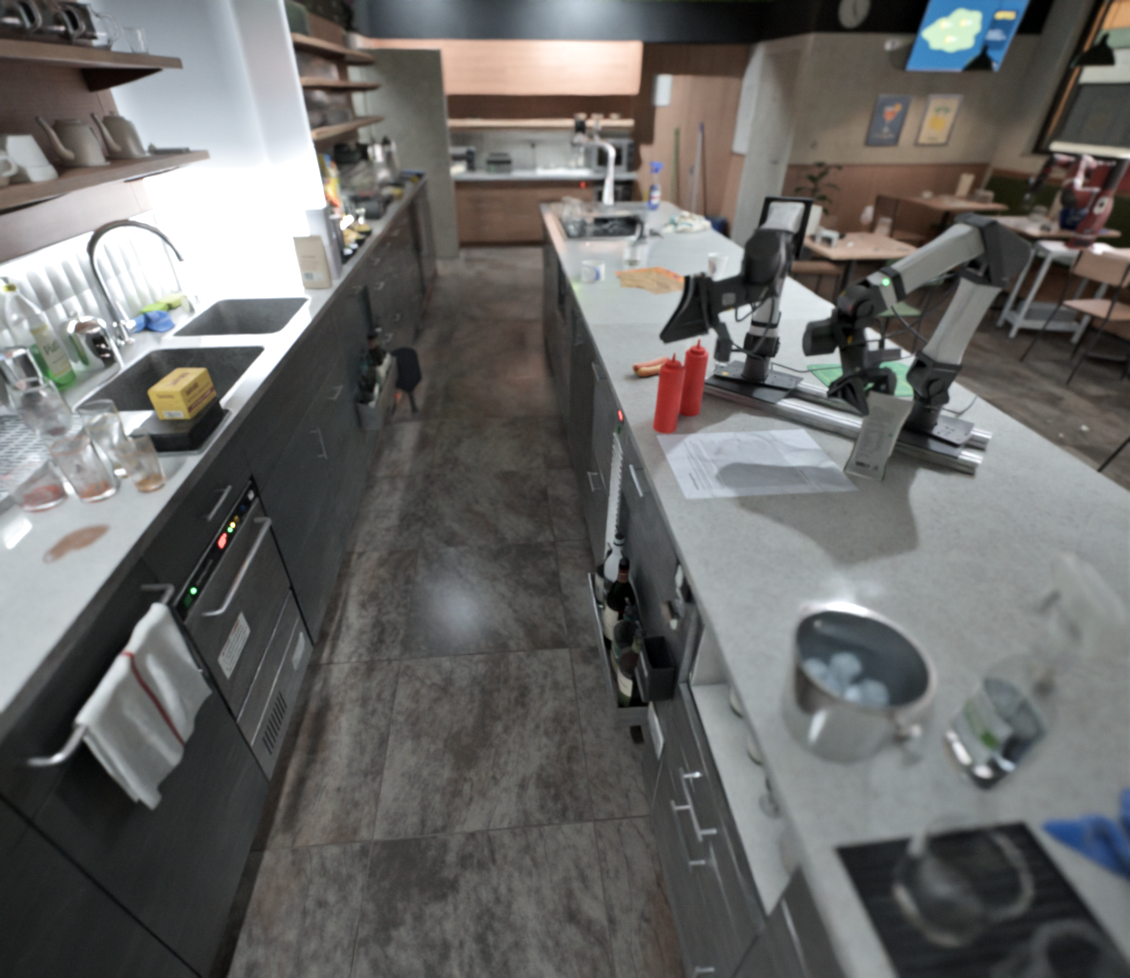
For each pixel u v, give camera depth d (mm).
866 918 556
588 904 1413
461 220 7076
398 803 1612
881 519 1075
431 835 1546
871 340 1158
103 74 1793
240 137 2022
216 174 2080
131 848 998
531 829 1556
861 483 1174
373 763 1708
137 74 1800
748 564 972
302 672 1831
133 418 1400
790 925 716
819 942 645
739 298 987
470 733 1788
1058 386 3908
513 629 2134
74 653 891
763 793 977
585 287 2344
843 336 1151
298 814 1587
